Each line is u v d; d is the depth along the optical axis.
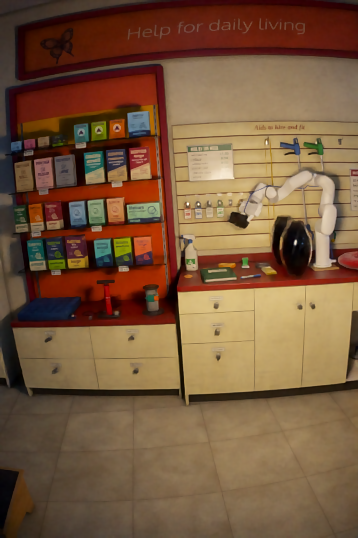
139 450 2.315
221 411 2.674
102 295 3.146
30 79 2.782
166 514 1.783
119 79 2.737
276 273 2.643
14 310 3.253
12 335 3.251
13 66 2.758
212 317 2.587
